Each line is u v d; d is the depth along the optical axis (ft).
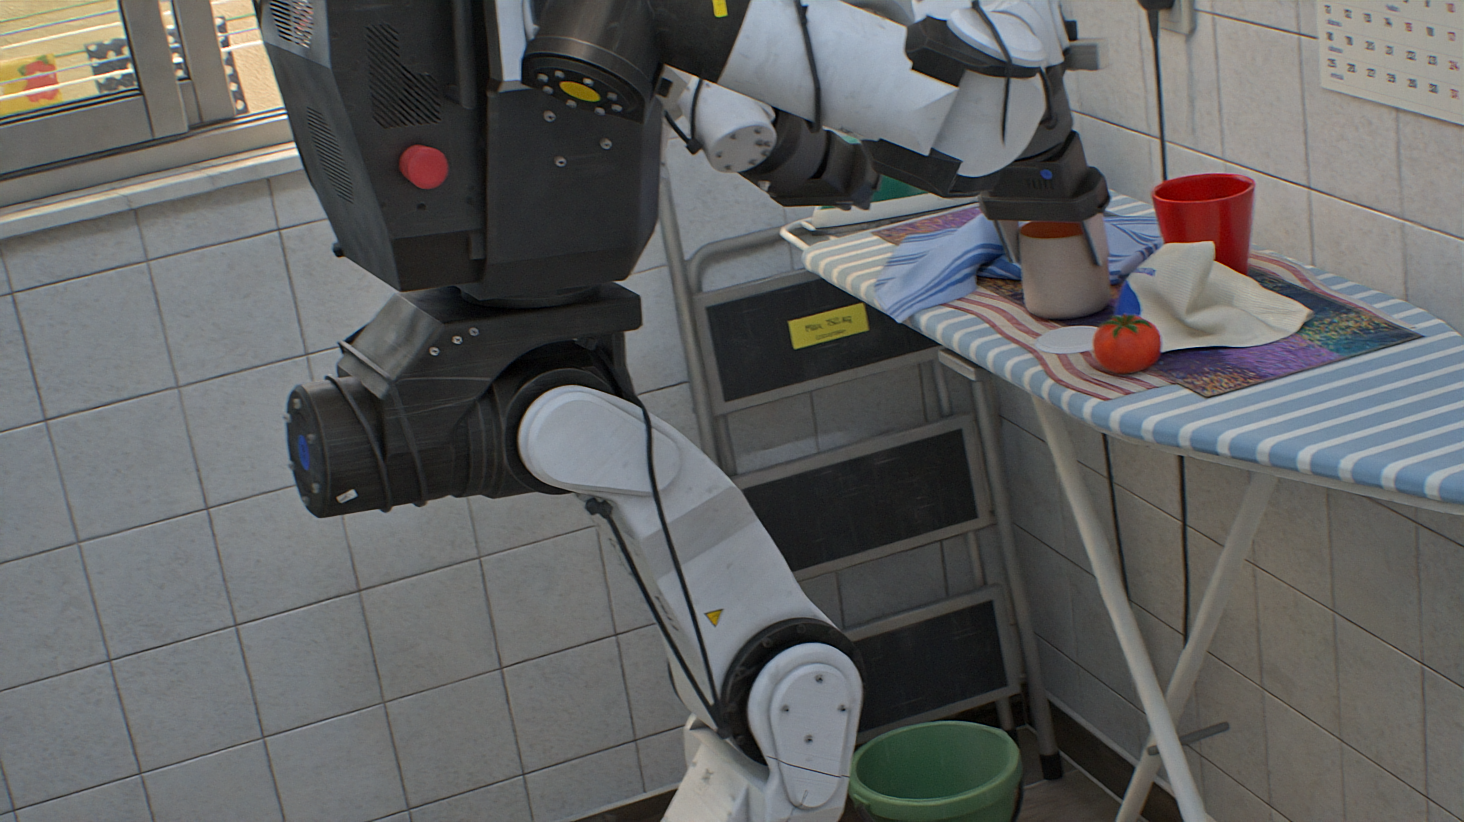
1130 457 9.366
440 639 9.801
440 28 6.062
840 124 5.860
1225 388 6.588
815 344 9.772
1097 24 8.672
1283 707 8.749
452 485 6.638
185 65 8.958
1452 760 7.780
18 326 8.790
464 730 9.967
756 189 9.712
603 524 7.117
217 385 9.134
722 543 7.035
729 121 7.052
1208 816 9.543
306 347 9.223
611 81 5.653
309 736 9.717
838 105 5.803
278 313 9.138
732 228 9.725
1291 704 8.689
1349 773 8.427
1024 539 10.532
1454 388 6.372
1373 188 7.335
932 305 7.616
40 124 8.712
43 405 8.911
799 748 7.173
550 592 9.920
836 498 9.920
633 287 9.646
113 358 8.954
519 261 6.335
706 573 7.040
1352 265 7.558
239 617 9.450
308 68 6.174
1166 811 9.839
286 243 9.067
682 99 7.189
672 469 6.761
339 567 9.544
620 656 10.137
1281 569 8.497
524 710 10.041
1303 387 6.531
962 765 9.728
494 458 6.616
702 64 5.782
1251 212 7.322
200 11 8.900
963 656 10.249
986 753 9.641
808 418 10.118
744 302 9.636
